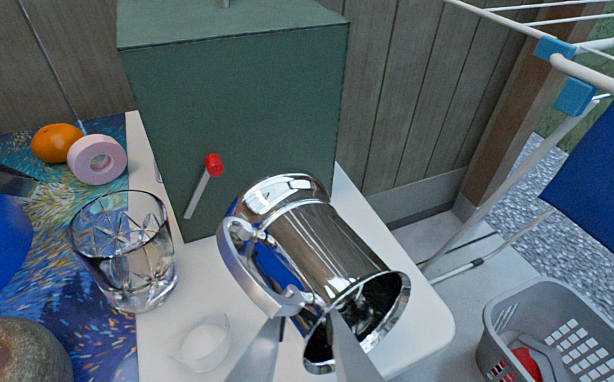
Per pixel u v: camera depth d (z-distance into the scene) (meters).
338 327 0.169
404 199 1.323
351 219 0.442
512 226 1.405
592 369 0.898
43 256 0.381
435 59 0.923
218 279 0.370
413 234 1.347
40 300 0.342
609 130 0.508
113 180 0.479
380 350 0.319
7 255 0.350
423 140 1.138
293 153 0.380
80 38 0.565
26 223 0.392
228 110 0.312
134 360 0.303
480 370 0.961
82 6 0.538
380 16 0.770
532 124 1.078
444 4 0.821
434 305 0.355
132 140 0.557
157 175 0.457
